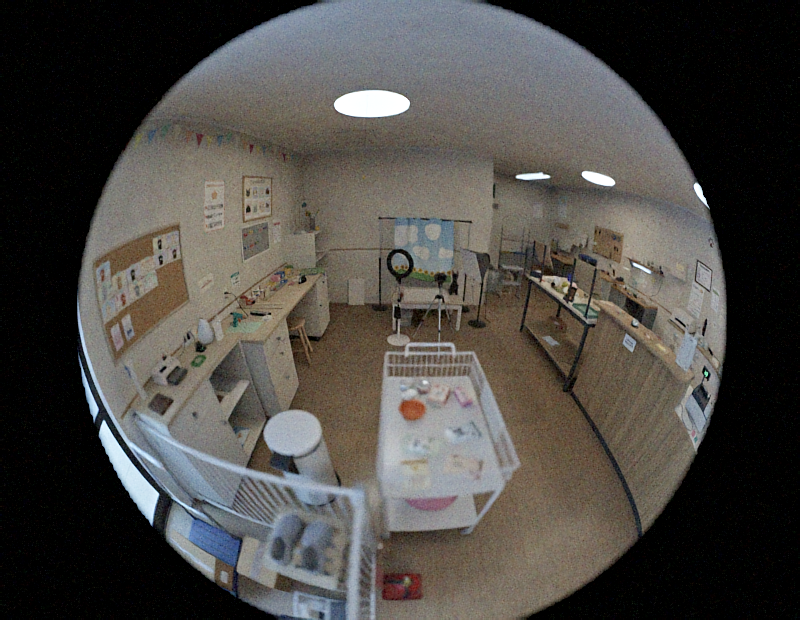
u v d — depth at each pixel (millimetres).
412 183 3499
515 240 5870
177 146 843
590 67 361
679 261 1730
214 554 575
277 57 584
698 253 1291
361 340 3184
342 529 700
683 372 764
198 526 716
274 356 1754
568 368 2352
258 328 1705
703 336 1169
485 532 1092
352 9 302
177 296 1218
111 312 593
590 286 1969
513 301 4503
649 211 2262
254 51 435
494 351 2998
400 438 1109
